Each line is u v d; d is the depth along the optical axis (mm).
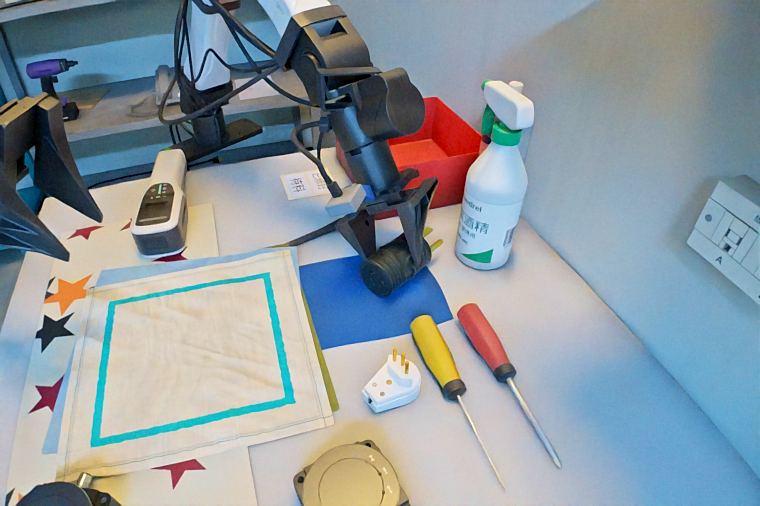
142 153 2105
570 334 535
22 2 1268
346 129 530
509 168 525
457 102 834
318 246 653
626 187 506
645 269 504
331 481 367
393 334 532
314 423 446
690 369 468
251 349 511
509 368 473
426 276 606
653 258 490
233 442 426
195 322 536
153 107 1635
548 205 650
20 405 450
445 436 439
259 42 536
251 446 429
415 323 512
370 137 514
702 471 405
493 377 490
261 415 450
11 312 549
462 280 603
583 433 440
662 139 444
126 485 392
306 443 433
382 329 537
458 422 450
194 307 554
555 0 538
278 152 2211
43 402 452
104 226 681
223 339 518
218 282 587
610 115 503
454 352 515
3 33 1582
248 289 582
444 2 793
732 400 422
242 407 454
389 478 369
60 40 1683
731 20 343
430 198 582
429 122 871
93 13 1669
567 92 561
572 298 579
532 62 610
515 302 573
